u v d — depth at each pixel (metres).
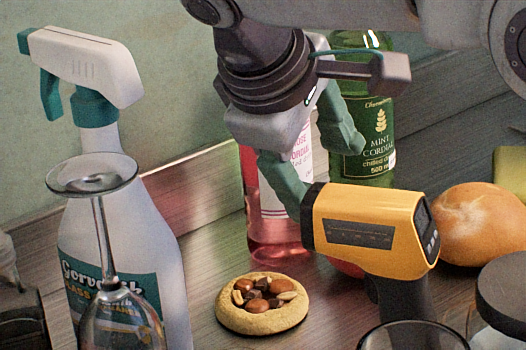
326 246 0.714
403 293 0.714
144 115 0.908
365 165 0.922
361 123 0.902
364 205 0.697
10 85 0.816
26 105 0.831
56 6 0.817
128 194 0.725
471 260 0.862
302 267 0.905
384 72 0.657
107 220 0.730
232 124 0.689
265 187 0.865
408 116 1.111
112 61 0.672
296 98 0.672
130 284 0.739
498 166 1.001
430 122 1.138
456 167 1.050
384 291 0.720
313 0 0.550
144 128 0.913
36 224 0.860
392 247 0.695
